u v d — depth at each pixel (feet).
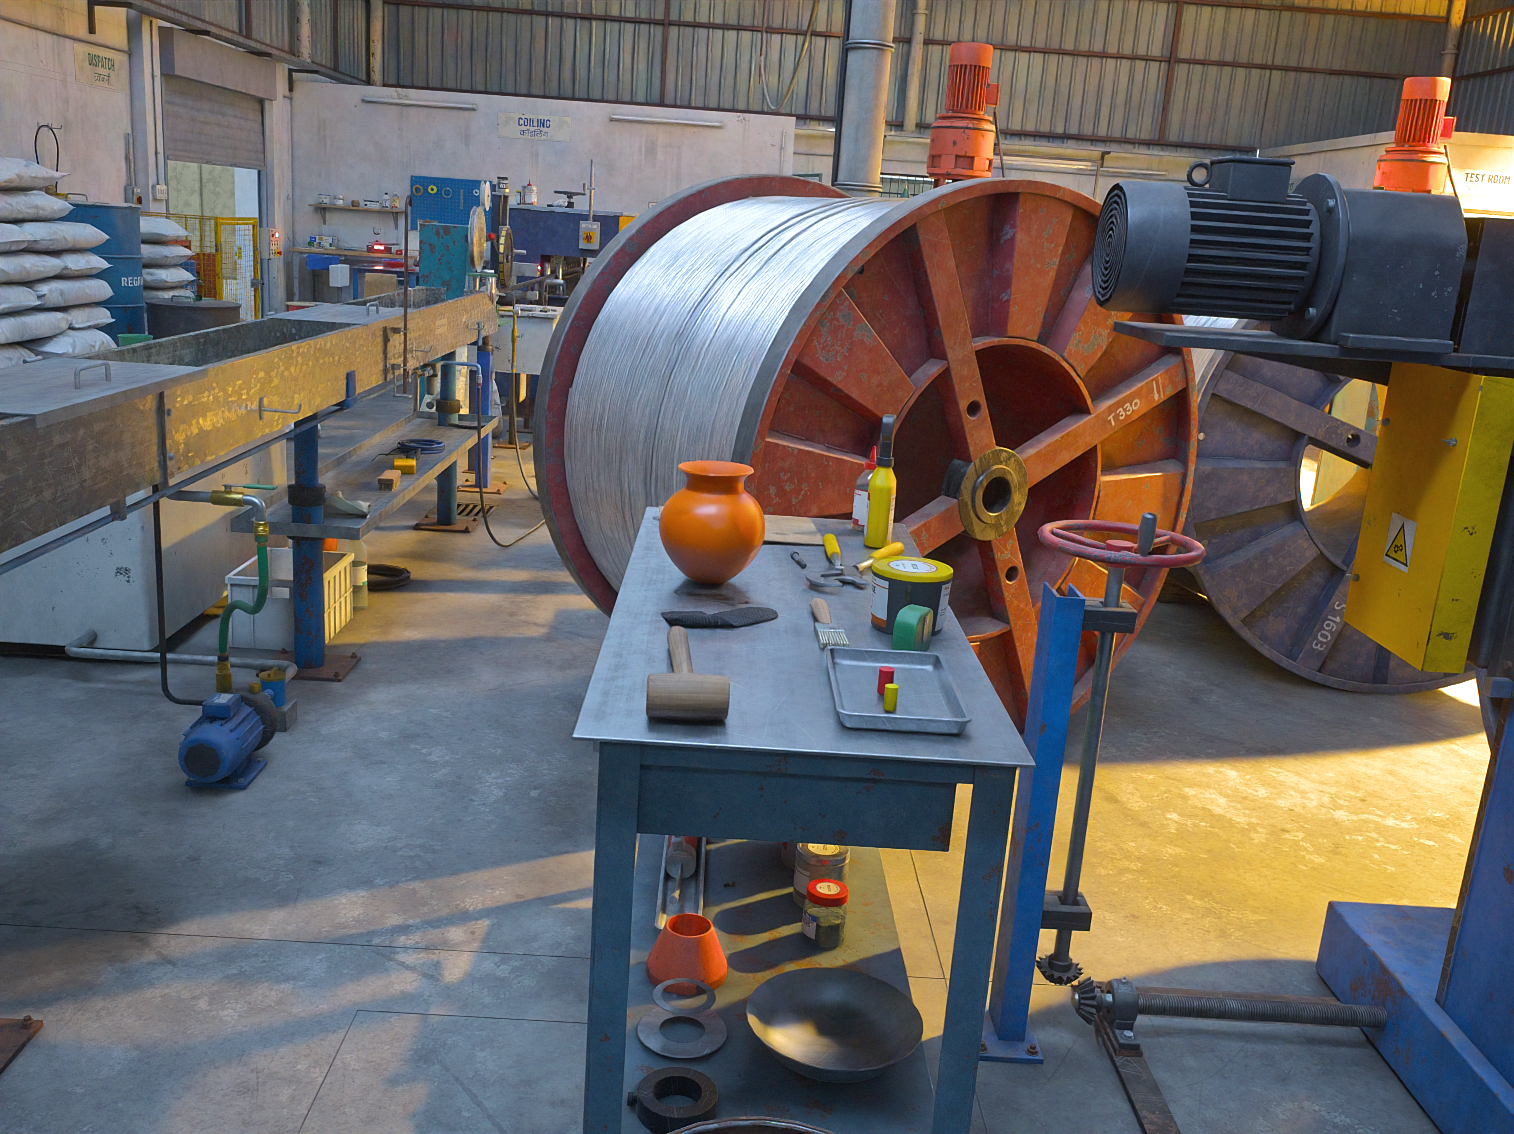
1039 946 9.281
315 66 46.533
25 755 11.172
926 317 10.742
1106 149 58.724
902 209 10.245
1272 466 14.675
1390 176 19.656
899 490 14.312
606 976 5.490
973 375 10.988
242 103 42.485
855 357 10.279
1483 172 47.336
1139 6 59.002
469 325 18.588
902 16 59.020
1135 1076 7.809
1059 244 11.168
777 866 8.621
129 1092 7.139
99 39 33.205
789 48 59.415
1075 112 60.188
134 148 35.418
